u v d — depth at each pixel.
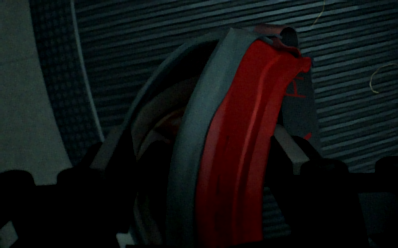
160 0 0.190
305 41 0.204
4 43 0.862
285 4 0.202
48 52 0.894
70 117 0.907
